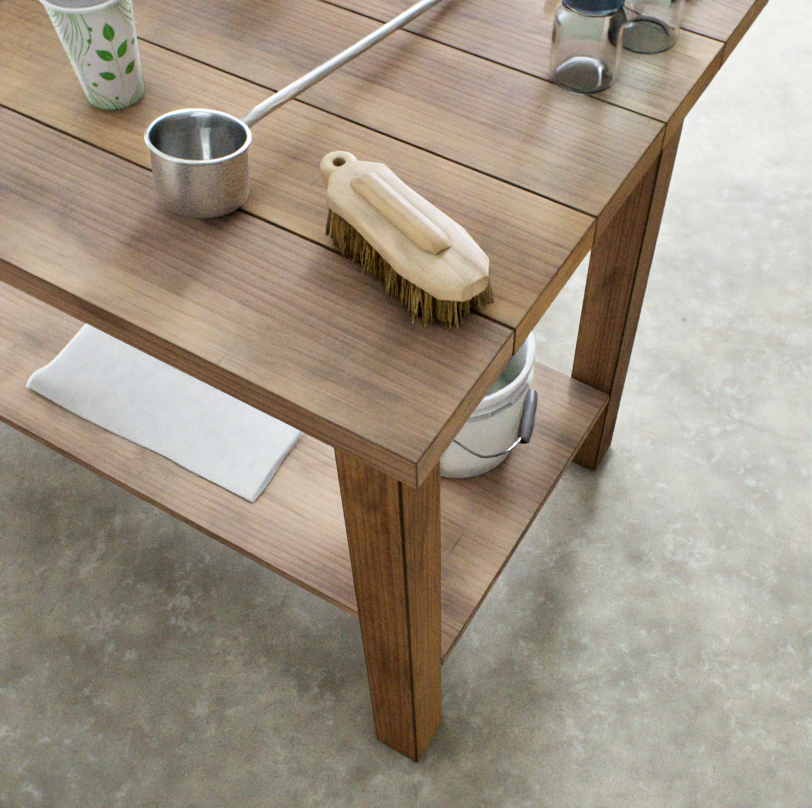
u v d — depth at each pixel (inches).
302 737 59.02
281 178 36.22
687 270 81.26
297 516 57.51
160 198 34.24
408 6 42.52
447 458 57.38
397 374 31.14
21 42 40.67
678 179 87.54
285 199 35.60
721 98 94.12
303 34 41.27
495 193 35.93
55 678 60.86
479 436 55.79
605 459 70.60
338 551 56.25
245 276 33.43
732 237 83.51
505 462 59.84
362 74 39.79
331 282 33.33
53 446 60.22
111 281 33.21
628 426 72.26
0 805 56.56
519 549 66.39
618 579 65.23
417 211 31.96
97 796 56.92
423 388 30.84
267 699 60.30
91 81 37.21
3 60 39.97
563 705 60.35
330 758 58.34
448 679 61.18
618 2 36.57
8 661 61.44
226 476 58.89
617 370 61.63
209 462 59.41
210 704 60.08
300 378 31.00
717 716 60.10
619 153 37.28
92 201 35.39
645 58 40.66
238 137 34.96
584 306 58.57
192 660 61.64
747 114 92.82
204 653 61.92
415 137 37.64
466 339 32.00
